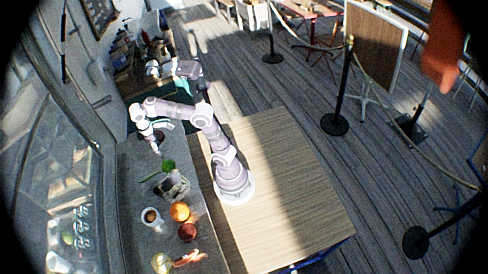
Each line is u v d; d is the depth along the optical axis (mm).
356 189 1667
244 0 3250
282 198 903
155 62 1423
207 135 656
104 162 842
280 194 915
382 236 1373
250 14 3050
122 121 1242
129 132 1311
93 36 1012
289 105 2357
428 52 104
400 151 1807
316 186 914
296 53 3012
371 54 1677
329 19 3804
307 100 2374
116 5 1644
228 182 814
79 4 815
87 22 930
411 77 2478
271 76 2715
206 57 3232
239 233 831
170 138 965
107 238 628
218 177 831
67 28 686
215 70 2958
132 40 1635
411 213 1419
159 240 679
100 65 908
